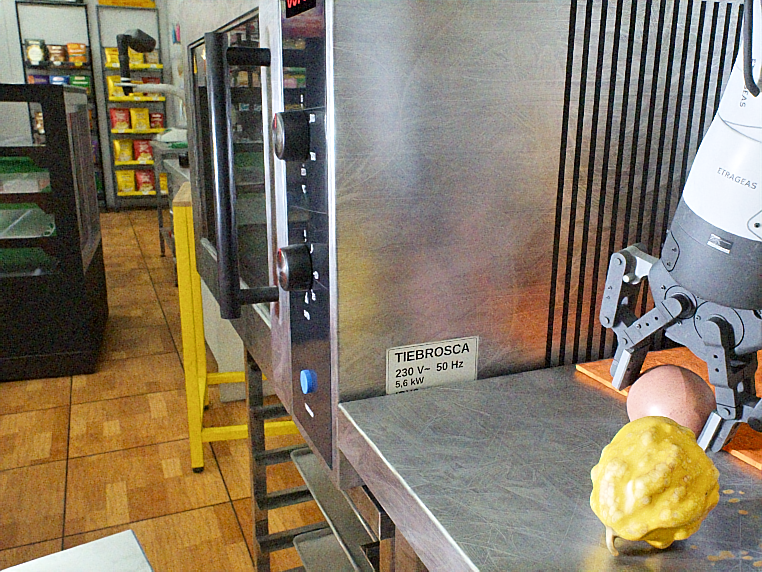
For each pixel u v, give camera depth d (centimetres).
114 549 31.6
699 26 62.4
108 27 710.4
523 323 62.7
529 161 58.8
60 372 289.2
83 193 313.7
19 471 216.2
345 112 51.3
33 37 686.5
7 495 203.0
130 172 731.2
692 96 64.1
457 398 56.9
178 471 217.0
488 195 58.0
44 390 276.8
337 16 49.4
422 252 56.8
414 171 54.7
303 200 59.8
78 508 196.9
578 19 57.3
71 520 191.2
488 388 58.9
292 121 55.8
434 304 58.5
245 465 221.0
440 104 54.2
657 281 43.6
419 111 53.6
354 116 51.7
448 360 60.4
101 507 197.4
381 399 56.5
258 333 84.3
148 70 702.3
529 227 60.4
